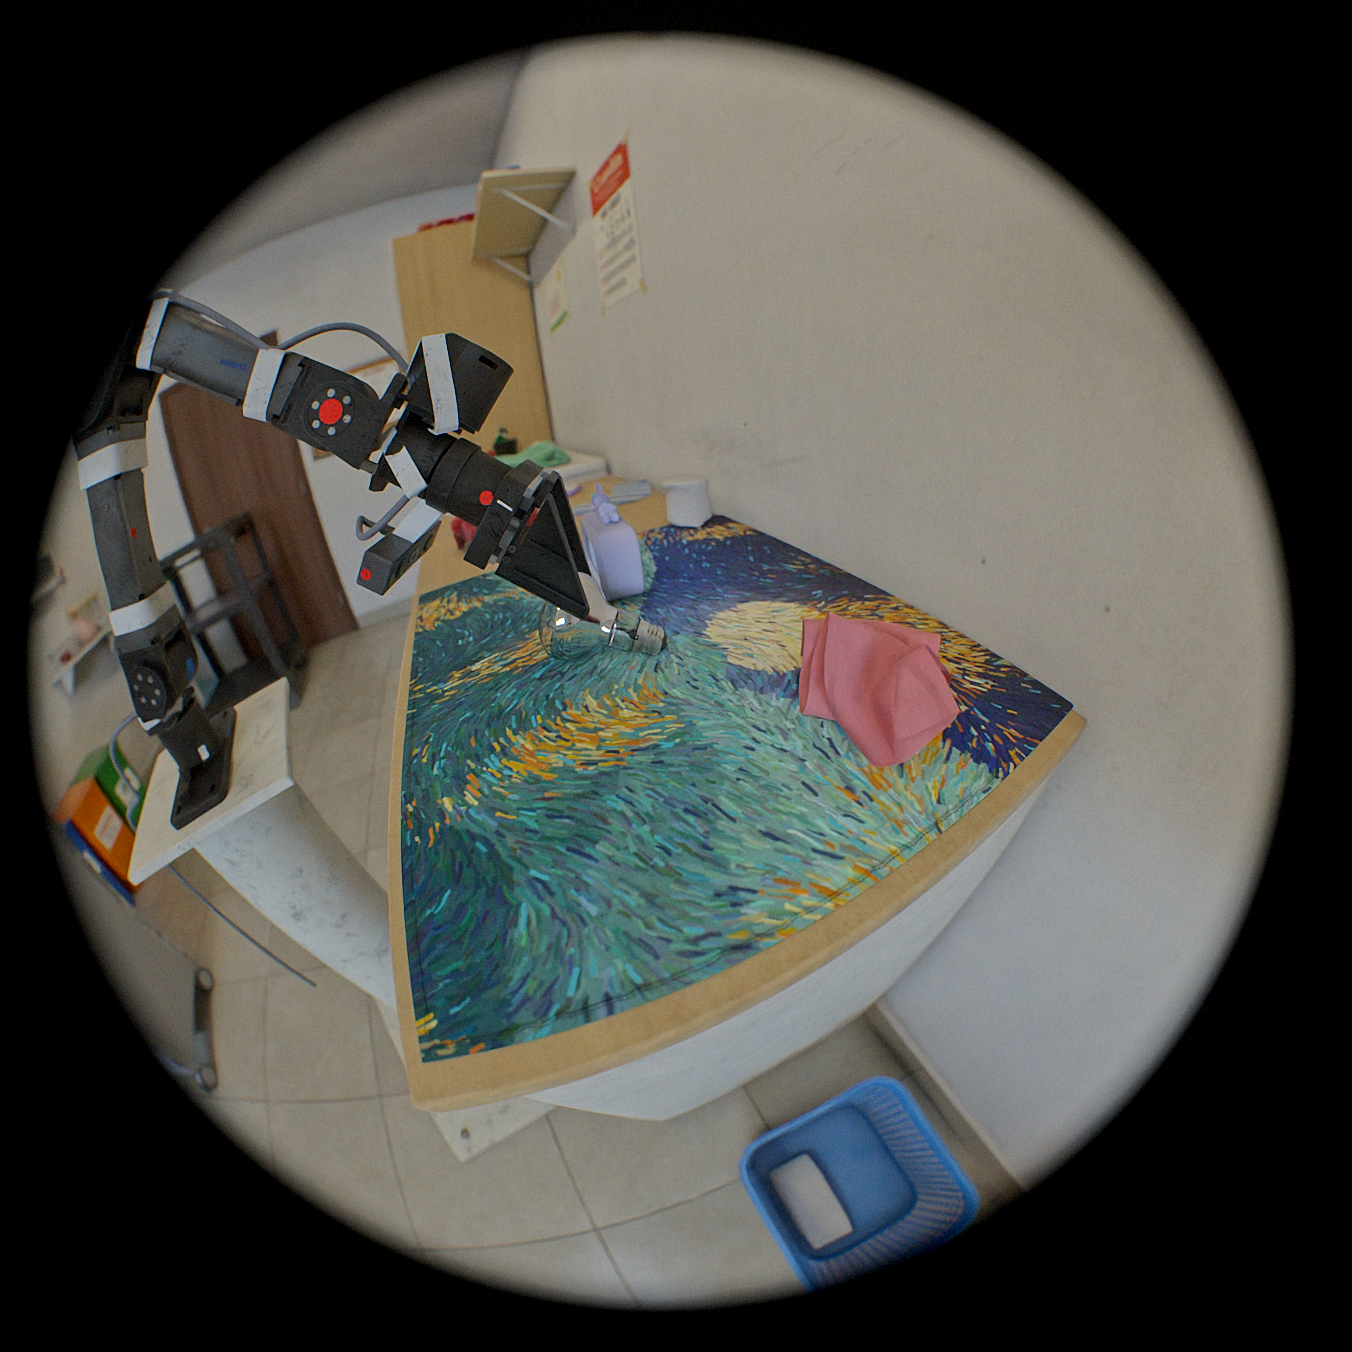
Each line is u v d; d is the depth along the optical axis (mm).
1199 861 165
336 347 1803
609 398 1077
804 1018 343
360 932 439
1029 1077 327
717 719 326
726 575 533
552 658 418
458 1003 169
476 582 612
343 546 2425
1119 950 236
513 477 289
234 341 172
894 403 369
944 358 294
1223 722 150
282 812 357
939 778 252
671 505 686
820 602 456
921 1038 576
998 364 250
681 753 302
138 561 204
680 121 368
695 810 261
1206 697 164
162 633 237
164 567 1265
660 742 312
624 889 222
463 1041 152
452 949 193
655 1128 605
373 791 1461
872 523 465
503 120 996
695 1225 415
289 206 972
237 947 863
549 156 800
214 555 1984
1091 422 199
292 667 2010
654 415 877
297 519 2196
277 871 341
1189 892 171
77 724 962
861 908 195
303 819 389
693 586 515
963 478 334
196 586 1987
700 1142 572
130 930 500
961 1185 283
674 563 579
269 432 1850
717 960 185
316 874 388
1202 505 138
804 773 274
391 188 1287
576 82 481
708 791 272
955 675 334
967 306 245
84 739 999
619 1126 611
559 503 381
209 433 1625
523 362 1580
